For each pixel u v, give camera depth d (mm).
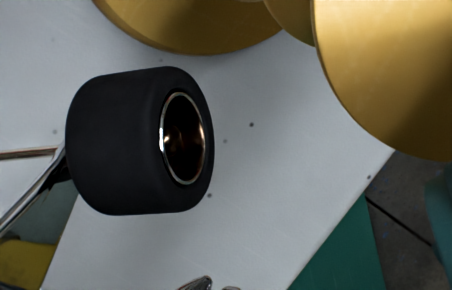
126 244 289
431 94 116
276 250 305
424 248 1333
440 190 93
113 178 113
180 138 120
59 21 259
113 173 113
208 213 293
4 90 261
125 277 293
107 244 287
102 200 117
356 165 302
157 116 112
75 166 115
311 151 296
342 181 303
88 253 286
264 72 281
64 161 123
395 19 110
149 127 110
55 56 262
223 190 292
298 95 287
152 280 296
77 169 115
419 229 1319
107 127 112
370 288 1314
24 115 265
